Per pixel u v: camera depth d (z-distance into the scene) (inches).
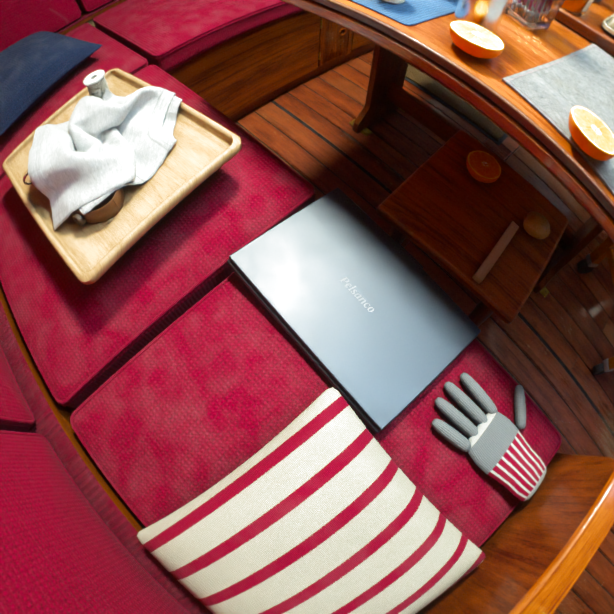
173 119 24.41
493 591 13.94
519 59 15.82
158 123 23.82
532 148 13.93
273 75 47.28
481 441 19.85
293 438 18.18
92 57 32.40
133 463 20.16
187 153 23.62
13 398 18.99
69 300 23.04
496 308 24.59
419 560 15.18
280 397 21.22
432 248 25.79
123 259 24.00
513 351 40.46
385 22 16.07
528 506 19.00
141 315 23.24
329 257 23.52
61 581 10.89
